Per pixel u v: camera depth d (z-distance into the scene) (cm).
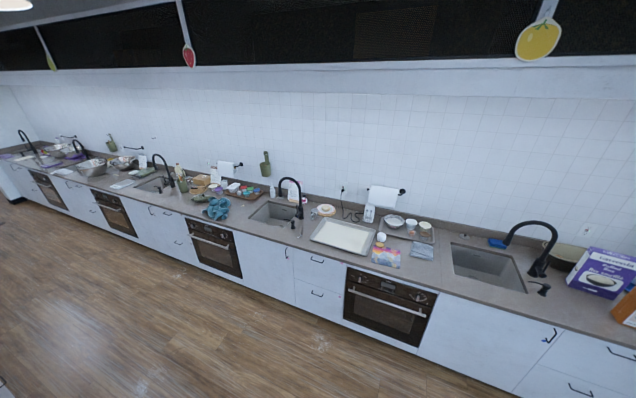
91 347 208.8
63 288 265.6
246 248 217.4
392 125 178.3
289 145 224.0
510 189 165.3
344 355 197.6
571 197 153.1
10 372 193.3
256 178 261.2
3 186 417.6
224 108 235.9
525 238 173.7
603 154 137.8
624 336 119.0
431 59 97.9
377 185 205.4
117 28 160.7
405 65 102.5
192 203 244.2
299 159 226.5
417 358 194.2
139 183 289.2
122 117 311.4
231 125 242.0
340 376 184.6
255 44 126.3
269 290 233.7
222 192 263.3
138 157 338.3
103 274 282.0
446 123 163.2
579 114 134.5
